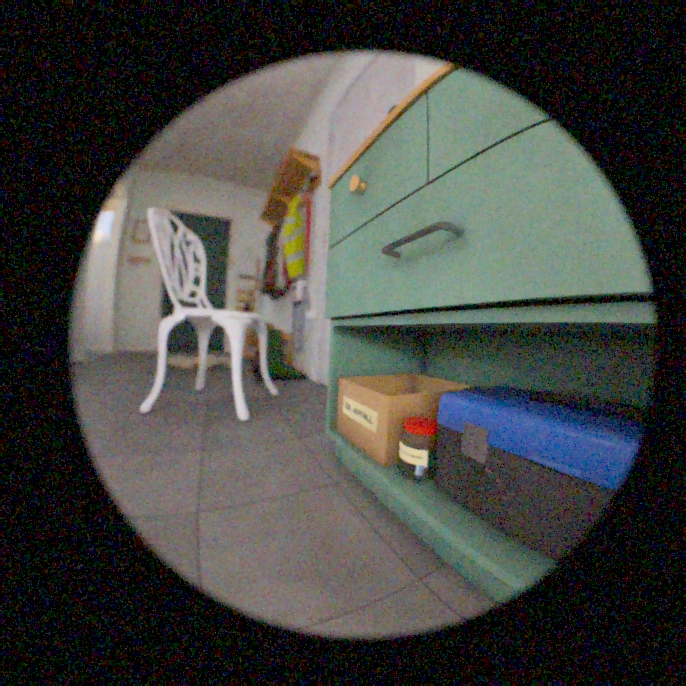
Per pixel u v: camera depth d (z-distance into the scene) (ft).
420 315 1.336
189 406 3.630
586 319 0.698
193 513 1.455
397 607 0.956
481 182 0.941
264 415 3.515
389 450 1.726
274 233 8.722
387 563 1.222
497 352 2.163
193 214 11.437
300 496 1.777
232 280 12.433
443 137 1.102
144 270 10.479
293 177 7.084
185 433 2.668
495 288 0.902
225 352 12.505
